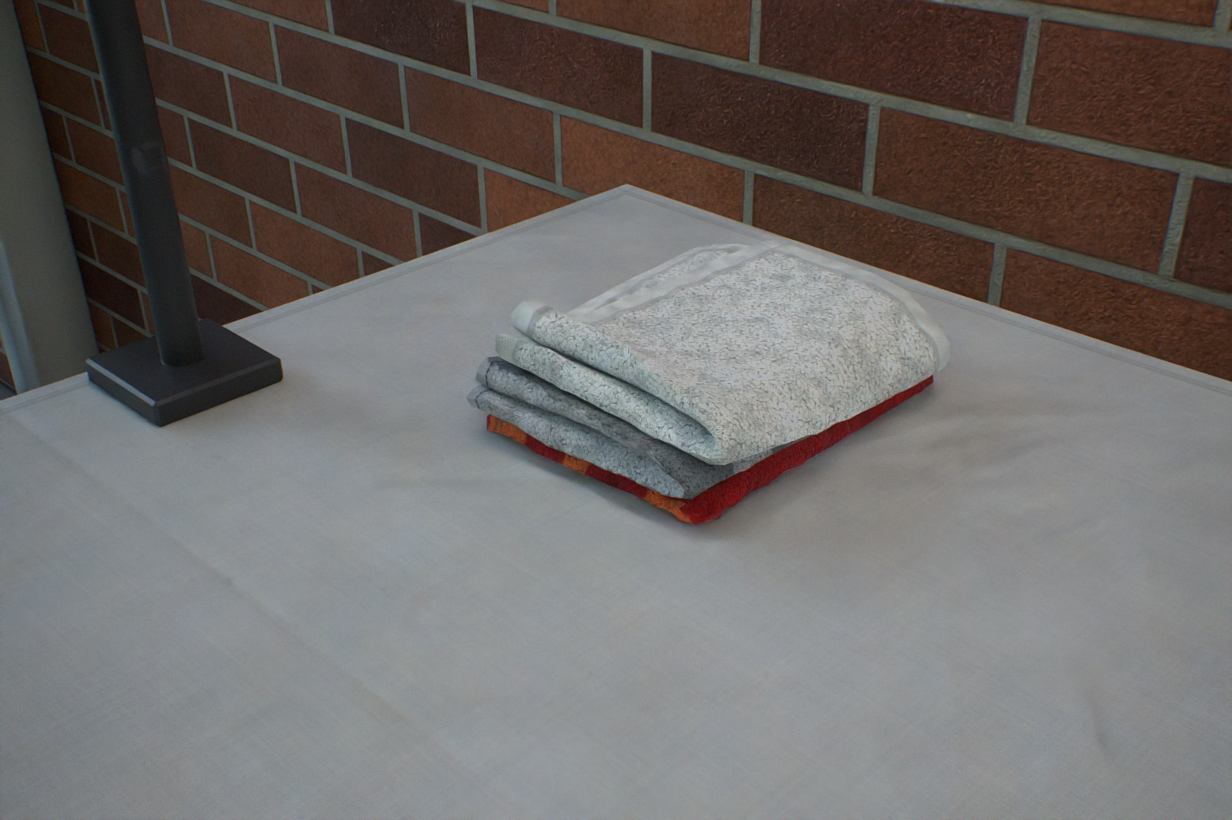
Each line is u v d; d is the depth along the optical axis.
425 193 1.295
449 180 1.260
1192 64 0.754
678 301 0.585
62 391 0.616
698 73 1.000
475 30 1.159
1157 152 0.783
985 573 0.490
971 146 0.863
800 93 0.941
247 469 0.557
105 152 1.745
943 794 0.399
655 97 1.039
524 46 1.123
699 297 0.589
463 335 0.660
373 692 0.439
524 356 0.544
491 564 0.497
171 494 0.542
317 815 0.395
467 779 0.406
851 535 0.510
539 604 0.477
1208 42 0.745
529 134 1.157
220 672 0.449
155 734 0.426
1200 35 0.746
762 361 0.537
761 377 0.527
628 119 1.067
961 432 0.574
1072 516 0.520
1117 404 0.593
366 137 1.330
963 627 0.464
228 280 1.641
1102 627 0.464
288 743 0.420
